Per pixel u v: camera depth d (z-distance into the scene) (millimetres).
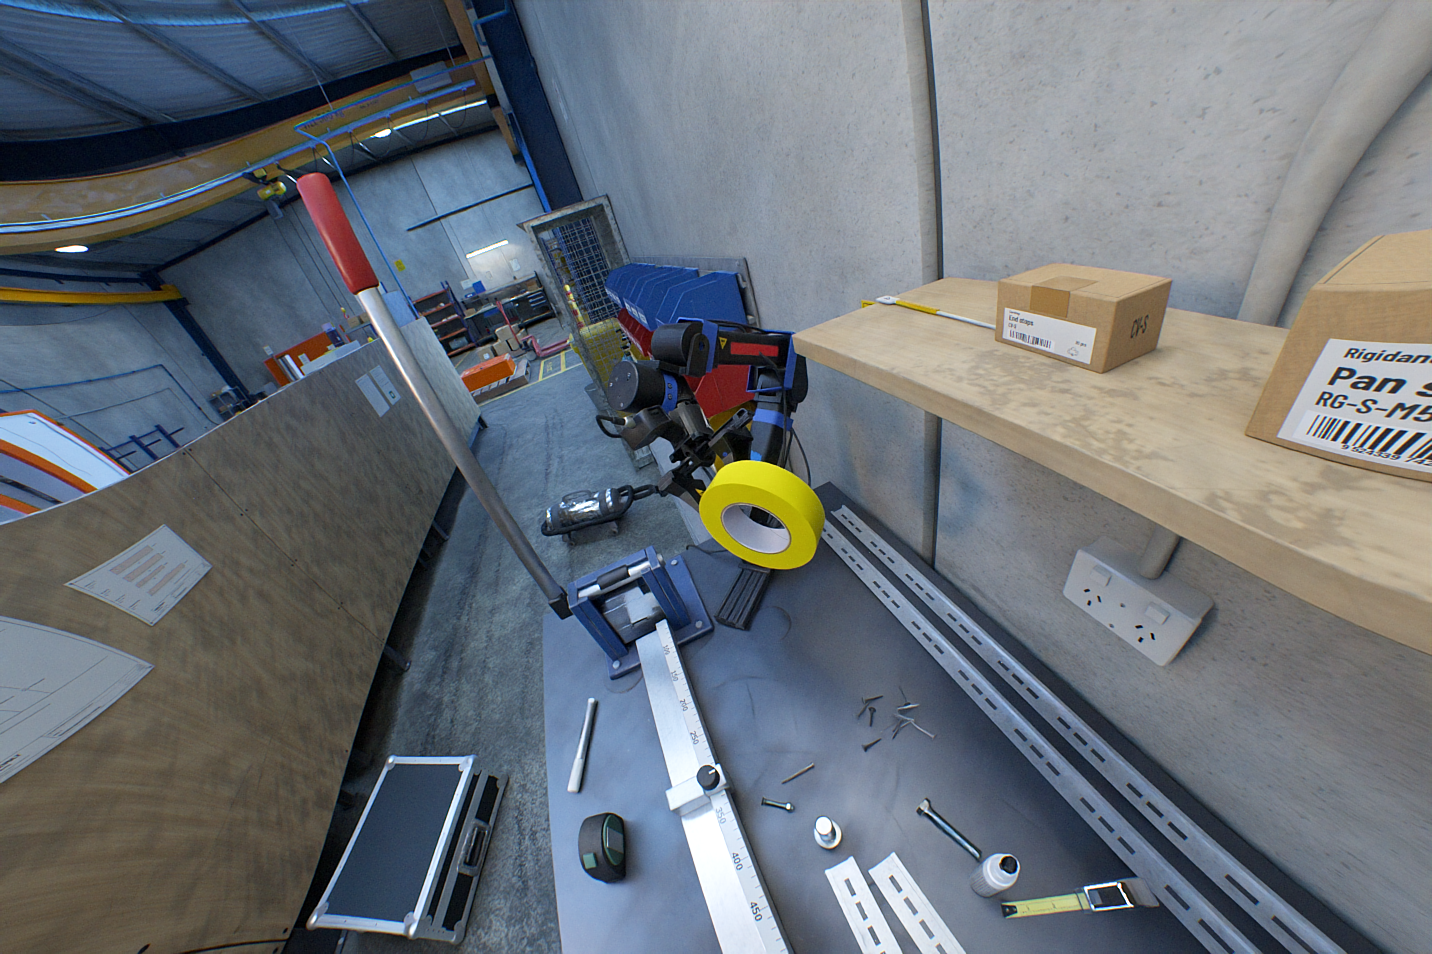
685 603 763
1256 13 162
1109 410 172
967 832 394
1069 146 268
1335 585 90
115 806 753
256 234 8576
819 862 410
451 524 3140
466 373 6191
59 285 6446
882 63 377
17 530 787
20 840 678
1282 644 248
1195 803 339
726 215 898
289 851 985
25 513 2710
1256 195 186
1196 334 202
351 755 1478
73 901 695
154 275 7873
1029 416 185
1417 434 96
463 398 4458
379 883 964
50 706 736
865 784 465
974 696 506
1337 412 108
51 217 4375
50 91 3871
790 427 736
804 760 507
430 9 4596
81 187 4350
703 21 619
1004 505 498
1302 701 245
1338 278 103
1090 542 397
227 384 9485
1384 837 236
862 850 409
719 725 574
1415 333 91
